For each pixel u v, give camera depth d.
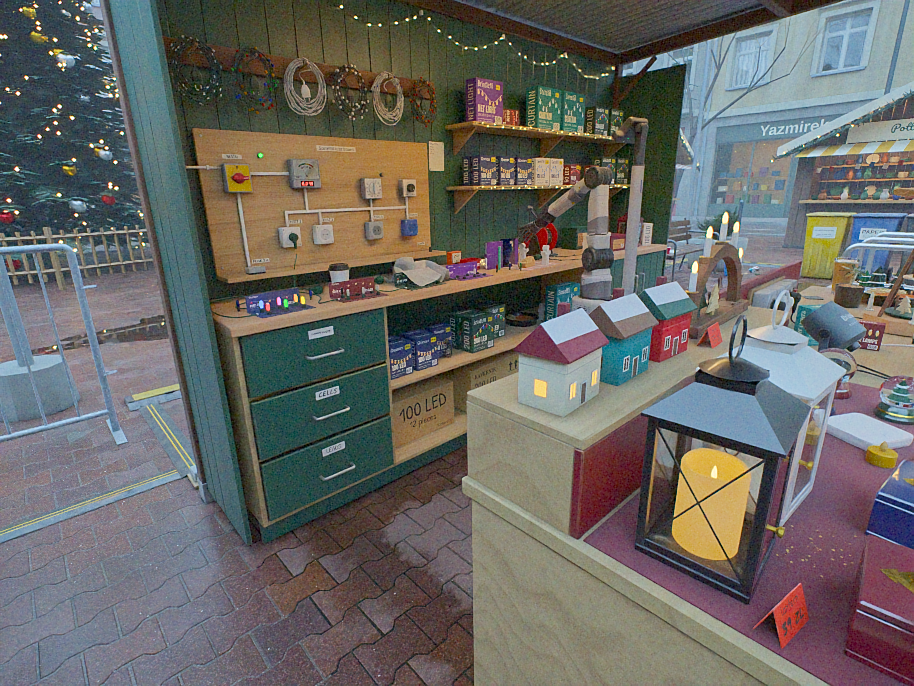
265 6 1.901
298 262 2.167
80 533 1.951
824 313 1.164
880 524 0.608
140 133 1.628
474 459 0.754
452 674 1.345
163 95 1.337
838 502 0.689
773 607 0.520
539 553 0.678
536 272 2.565
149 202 1.752
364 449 2.035
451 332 2.483
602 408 0.667
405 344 2.192
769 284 1.539
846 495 0.704
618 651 0.607
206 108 1.835
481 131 2.725
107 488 2.253
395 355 2.164
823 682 0.442
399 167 2.426
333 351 1.835
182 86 1.700
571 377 0.637
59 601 1.621
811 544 0.610
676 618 0.529
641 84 3.487
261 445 1.714
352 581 1.678
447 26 2.496
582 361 0.652
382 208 2.396
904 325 1.425
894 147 8.534
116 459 2.505
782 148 9.721
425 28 2.410
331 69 2.109
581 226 3.445
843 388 1.016
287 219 2.083
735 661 0.488
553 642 0.697
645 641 0.571
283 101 2.021
